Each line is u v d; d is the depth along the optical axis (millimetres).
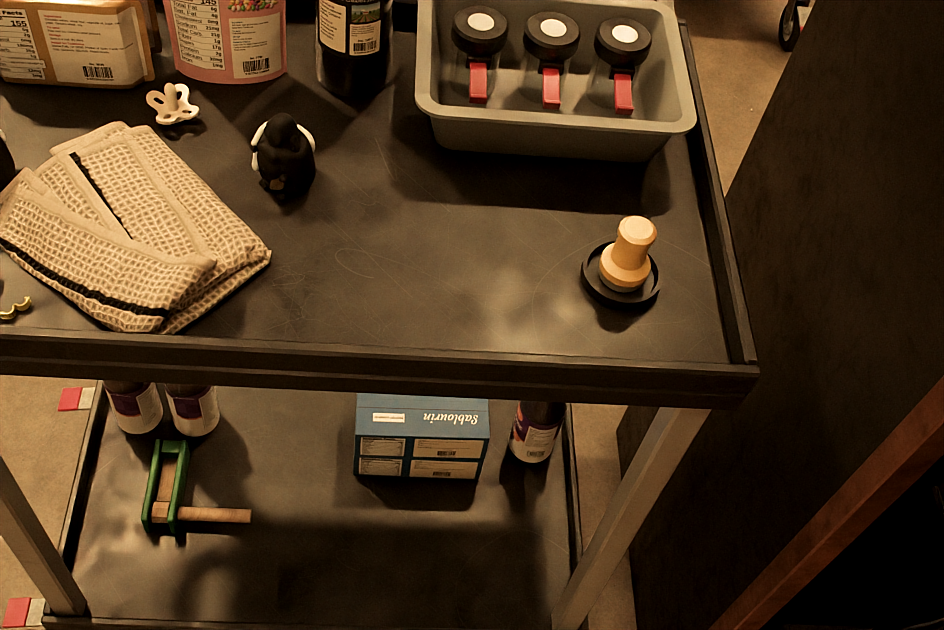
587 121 899
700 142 962
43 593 1236
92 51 916
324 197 906
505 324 845
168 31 1013
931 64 821
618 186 953
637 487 1002
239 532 1419
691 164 982
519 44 1029
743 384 816
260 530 1425
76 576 1357
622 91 956
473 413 1426
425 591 1399
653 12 1008
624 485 1042
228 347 768
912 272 834
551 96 945
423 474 1488
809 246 1040
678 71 954
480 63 950
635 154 954
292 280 848
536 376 803
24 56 918
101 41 907
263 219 883
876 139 908
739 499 1195
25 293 811
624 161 965
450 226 902
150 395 1424
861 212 930
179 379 802
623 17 1012
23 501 1071
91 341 759
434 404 1428
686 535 1384
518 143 939
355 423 1409
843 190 969
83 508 1414
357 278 856
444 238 893
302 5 1037
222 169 912
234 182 905
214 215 846
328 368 790
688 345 853
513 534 1463
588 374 801
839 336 961
